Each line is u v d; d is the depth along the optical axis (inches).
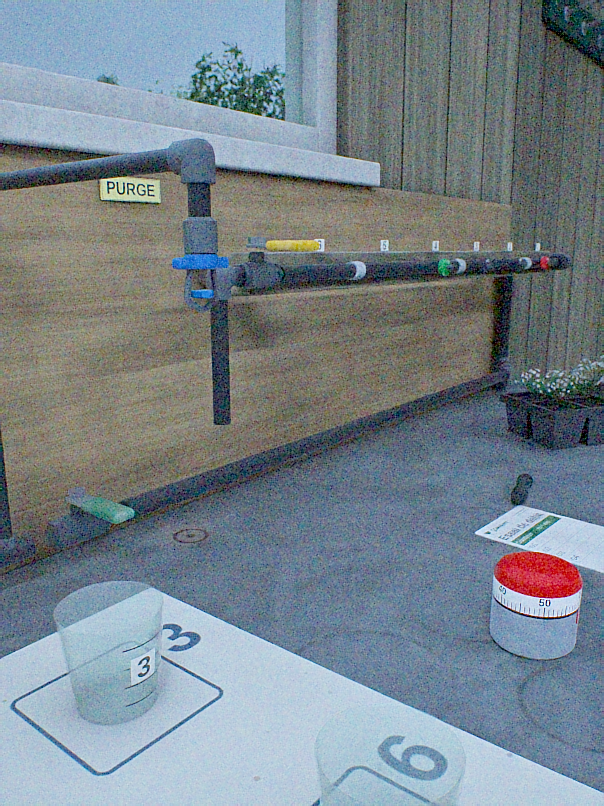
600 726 16.15
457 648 19.46
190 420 29.90
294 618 21.10
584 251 72.99
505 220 53.32
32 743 15.37
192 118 29.64
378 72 38.68
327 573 24.04
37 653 18.88
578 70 64.24
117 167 14.79
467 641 19.81
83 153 23.96
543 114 58.79
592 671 18.31
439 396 44.07
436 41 43.17
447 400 44.99
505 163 53.93
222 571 24.18
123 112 26.87
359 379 40.05
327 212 35.42
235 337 31.38
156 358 27.91
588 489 32.30
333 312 37.08
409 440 40.63
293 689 17.39
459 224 47.26
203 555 25.44
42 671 18.06
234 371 31.65
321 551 25.79
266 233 32.01
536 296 63.38
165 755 15.06
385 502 30.75
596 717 16.47
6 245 22.25
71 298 24.44
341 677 17.88
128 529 27.78
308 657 19.06
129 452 27.50
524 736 15.86
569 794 13.88
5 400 23.00
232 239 30.33
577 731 15.99
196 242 13.59
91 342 25.37
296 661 18.59
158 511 29.18
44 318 23.71
